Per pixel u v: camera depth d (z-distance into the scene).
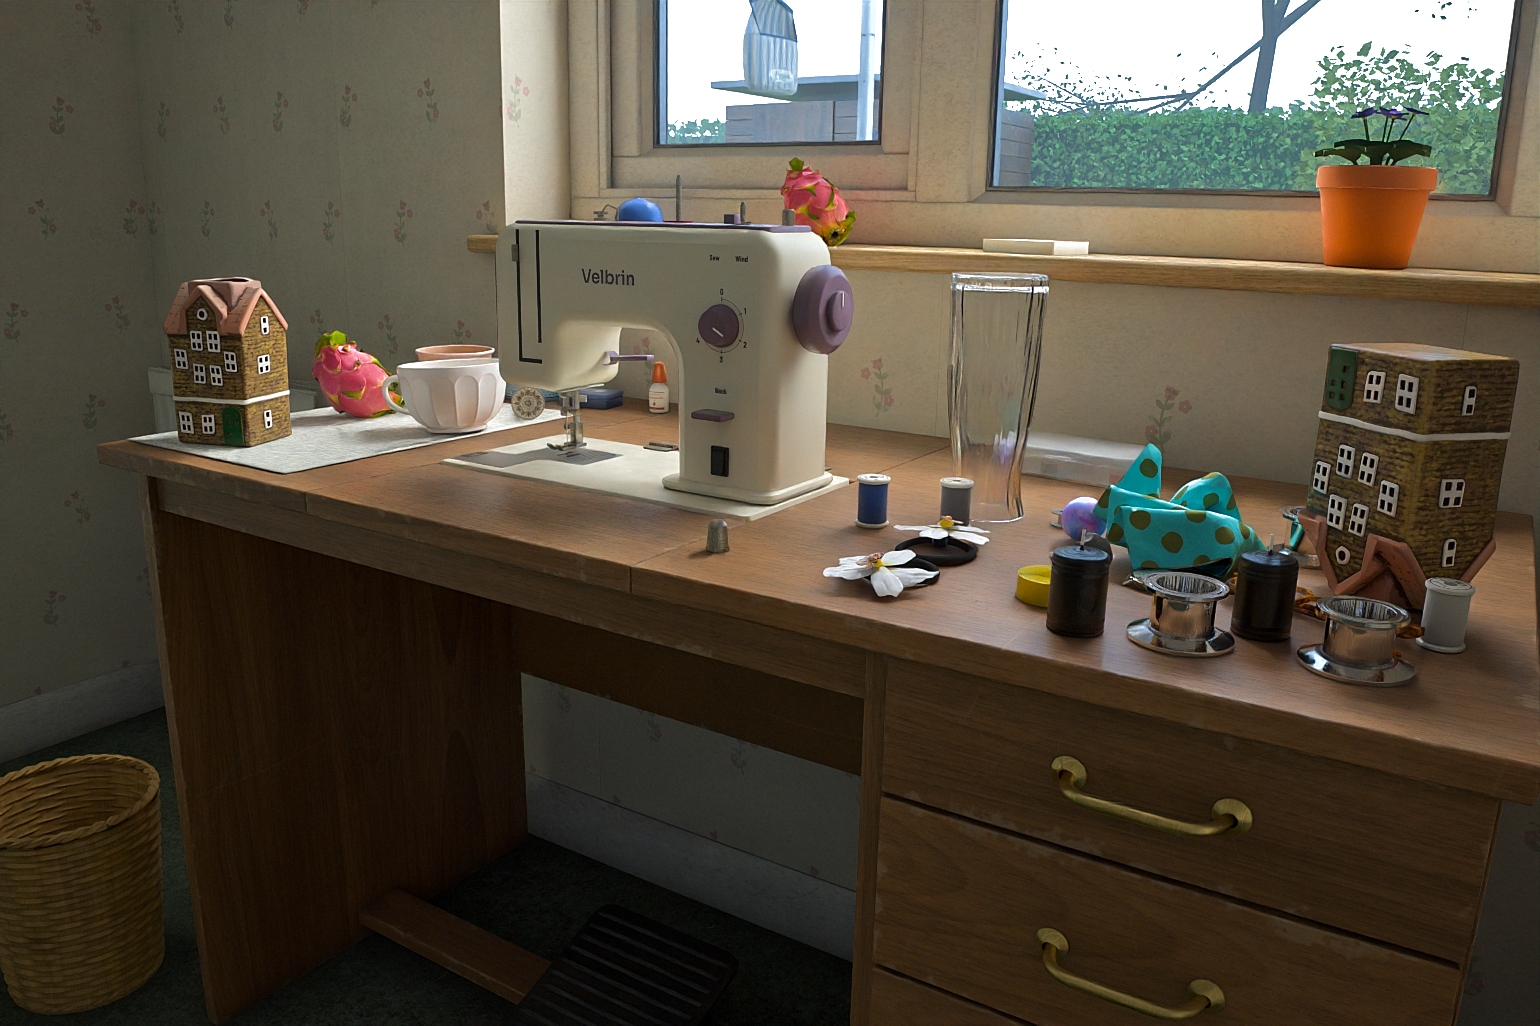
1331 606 0.671
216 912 1.388
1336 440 0.773
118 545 2.207
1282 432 1.157
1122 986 0.709
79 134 2.030
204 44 1.968
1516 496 1.055
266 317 1.203
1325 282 1.077
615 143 1.727
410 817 1.638
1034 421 1.297
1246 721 0.616
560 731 1.817
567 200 1.767
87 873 1.381
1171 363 1.203
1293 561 0.700
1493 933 1.137
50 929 1.378
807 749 1.498
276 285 1.986
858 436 1.332
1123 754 0.679
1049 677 0.674
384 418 1.381
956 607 0.758
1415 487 0.713
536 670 1.746
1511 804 1.107
